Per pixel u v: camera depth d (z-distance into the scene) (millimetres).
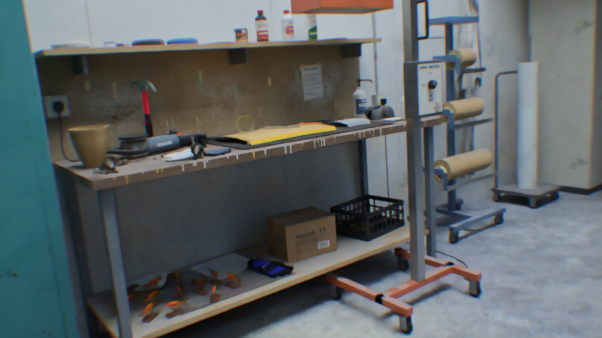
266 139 2327
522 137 4058
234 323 2512
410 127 2387
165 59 2532
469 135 4133
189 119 2644
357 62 3300
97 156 1999
